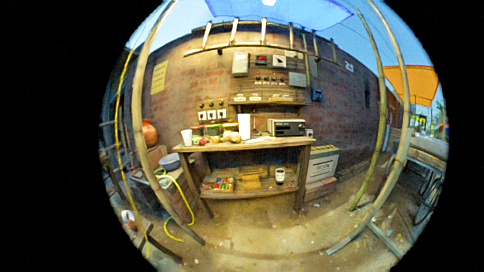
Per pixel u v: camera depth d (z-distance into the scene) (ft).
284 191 2.517
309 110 3.653
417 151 0.797
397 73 2.703
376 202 1.054
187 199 2.087
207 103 2.703
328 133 4.131
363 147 5.253
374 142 5.684
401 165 0.710
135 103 0.418
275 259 1.268
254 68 2.719
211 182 2.657
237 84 2.769
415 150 0.873
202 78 2.505
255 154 3.616
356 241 1.194
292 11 1.376
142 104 1.755
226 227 2.093
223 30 2.071
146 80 1.530
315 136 4.003
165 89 2.115
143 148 0.627
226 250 1.349
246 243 1.687
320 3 0.863
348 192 3.298
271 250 1.532
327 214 2.519
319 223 2.243
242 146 1.881
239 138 1.941
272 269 0.985
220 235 1.766
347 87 3.815
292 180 2.892
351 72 3.668
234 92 2.792
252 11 1.515
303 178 2.523
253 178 2.933
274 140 2.190
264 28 1.968
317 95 3.408
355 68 3.673
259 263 1.138
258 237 1.920
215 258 1.013
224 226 2.111
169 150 2.723
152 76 1.639
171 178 1.625
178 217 0.995
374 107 4.764
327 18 1.404
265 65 2.763
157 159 1.975
